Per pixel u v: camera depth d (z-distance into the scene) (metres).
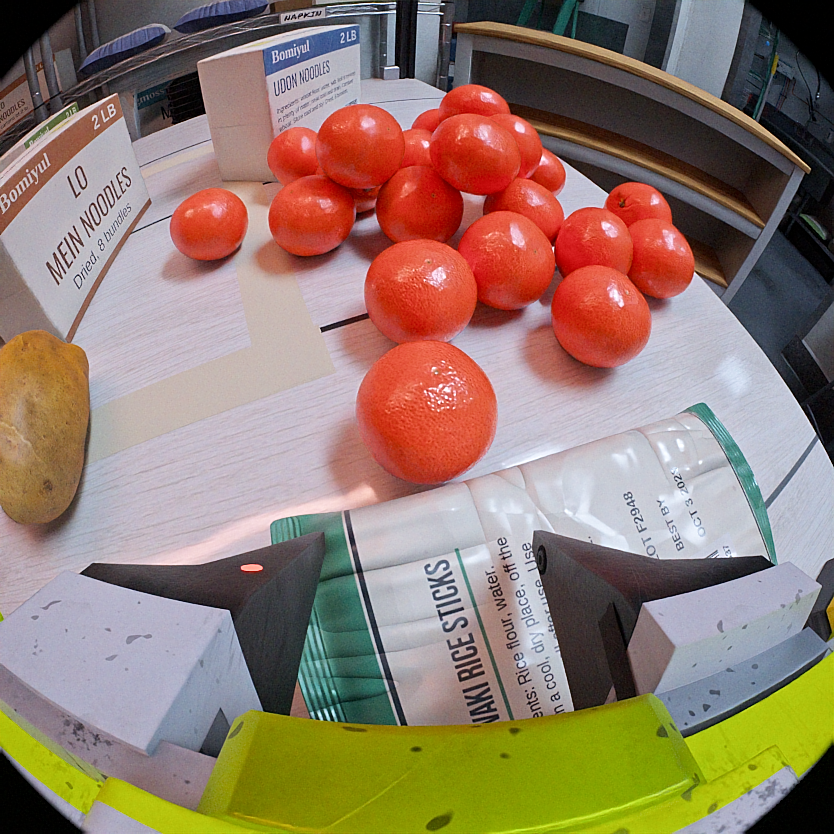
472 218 0.298
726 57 0.857
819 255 2.009
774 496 0.182
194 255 0.241
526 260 0.202
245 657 0.052
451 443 0.148
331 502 0.179
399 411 0.147
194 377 0.211
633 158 0.994
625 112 1.047
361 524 0.130
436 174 0.234
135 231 0.297
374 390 0.154
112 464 0.181
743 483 0.138
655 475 0.137
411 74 0.563
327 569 0.126
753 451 0.199
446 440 0.148
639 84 0.766
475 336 0.232
